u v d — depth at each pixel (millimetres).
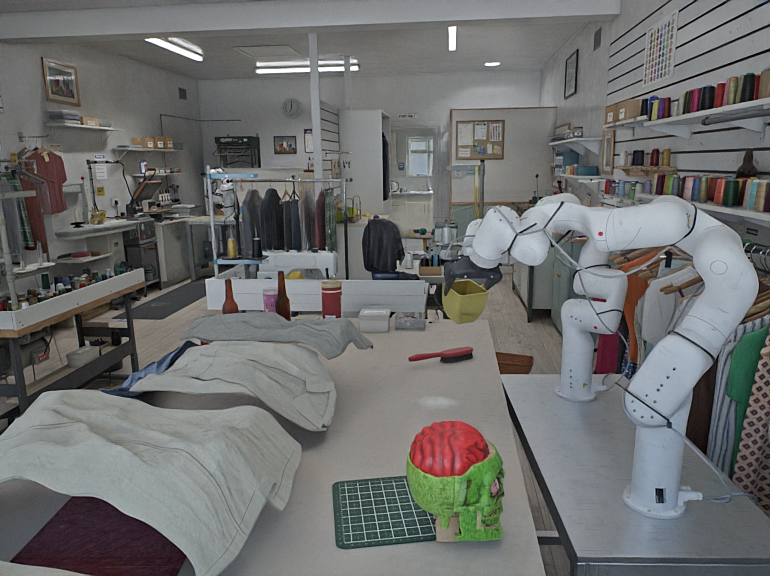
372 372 1859
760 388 1563
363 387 1736
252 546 1020
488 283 1384
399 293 3008
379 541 1024
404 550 1004
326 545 1020
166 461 938
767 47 2366
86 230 5612
